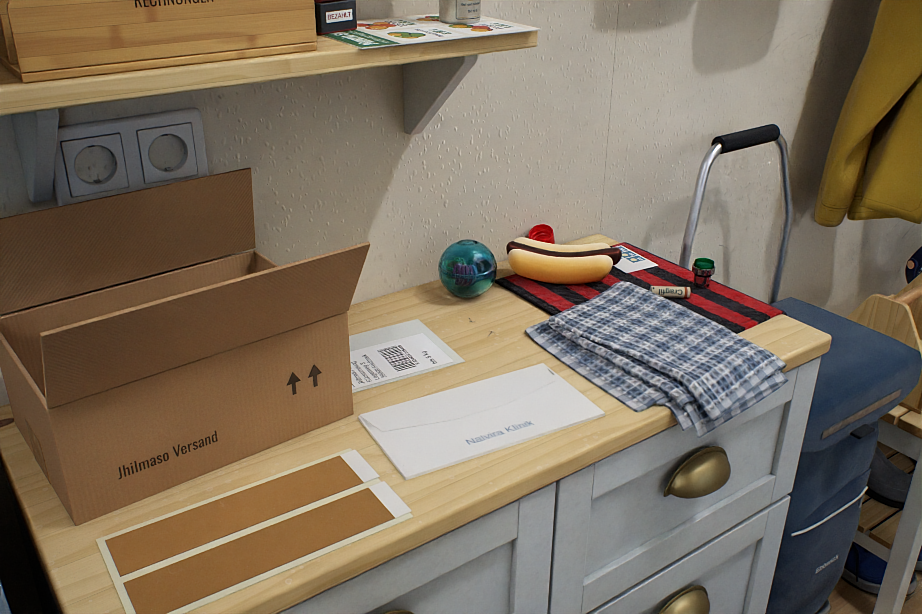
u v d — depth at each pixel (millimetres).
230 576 667
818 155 1592
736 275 1579
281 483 769
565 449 820
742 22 1336
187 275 908
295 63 776
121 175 862
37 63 665
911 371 1335
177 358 715
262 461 801
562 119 1192
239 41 750
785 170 1399
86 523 723
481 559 810
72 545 700
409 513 735
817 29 1452
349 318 1058
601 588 939
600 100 1220
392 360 964
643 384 908
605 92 1220
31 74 666
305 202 1005
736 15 1322
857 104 1398
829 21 1464
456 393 899
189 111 880
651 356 925
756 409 994
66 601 646
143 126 858
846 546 1442
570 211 1267
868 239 1817
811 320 1431
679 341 957
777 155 1517
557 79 1160
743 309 1076
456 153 1107
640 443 880
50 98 670
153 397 722
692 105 1338
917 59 1314
